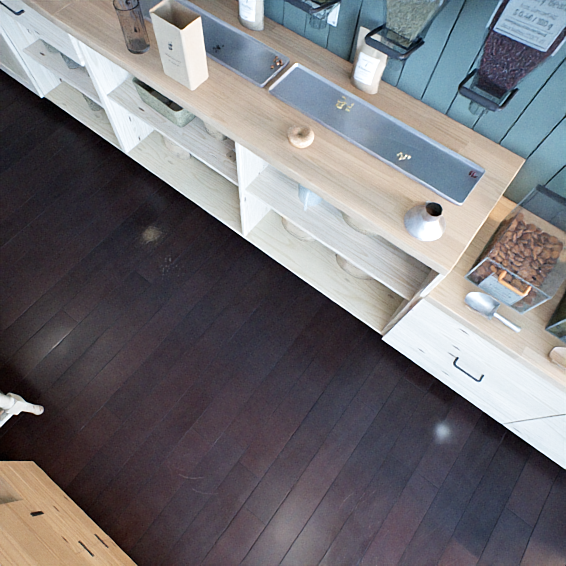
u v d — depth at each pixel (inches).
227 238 88.68
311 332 81.09
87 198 91.68
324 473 71.60
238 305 82.91
